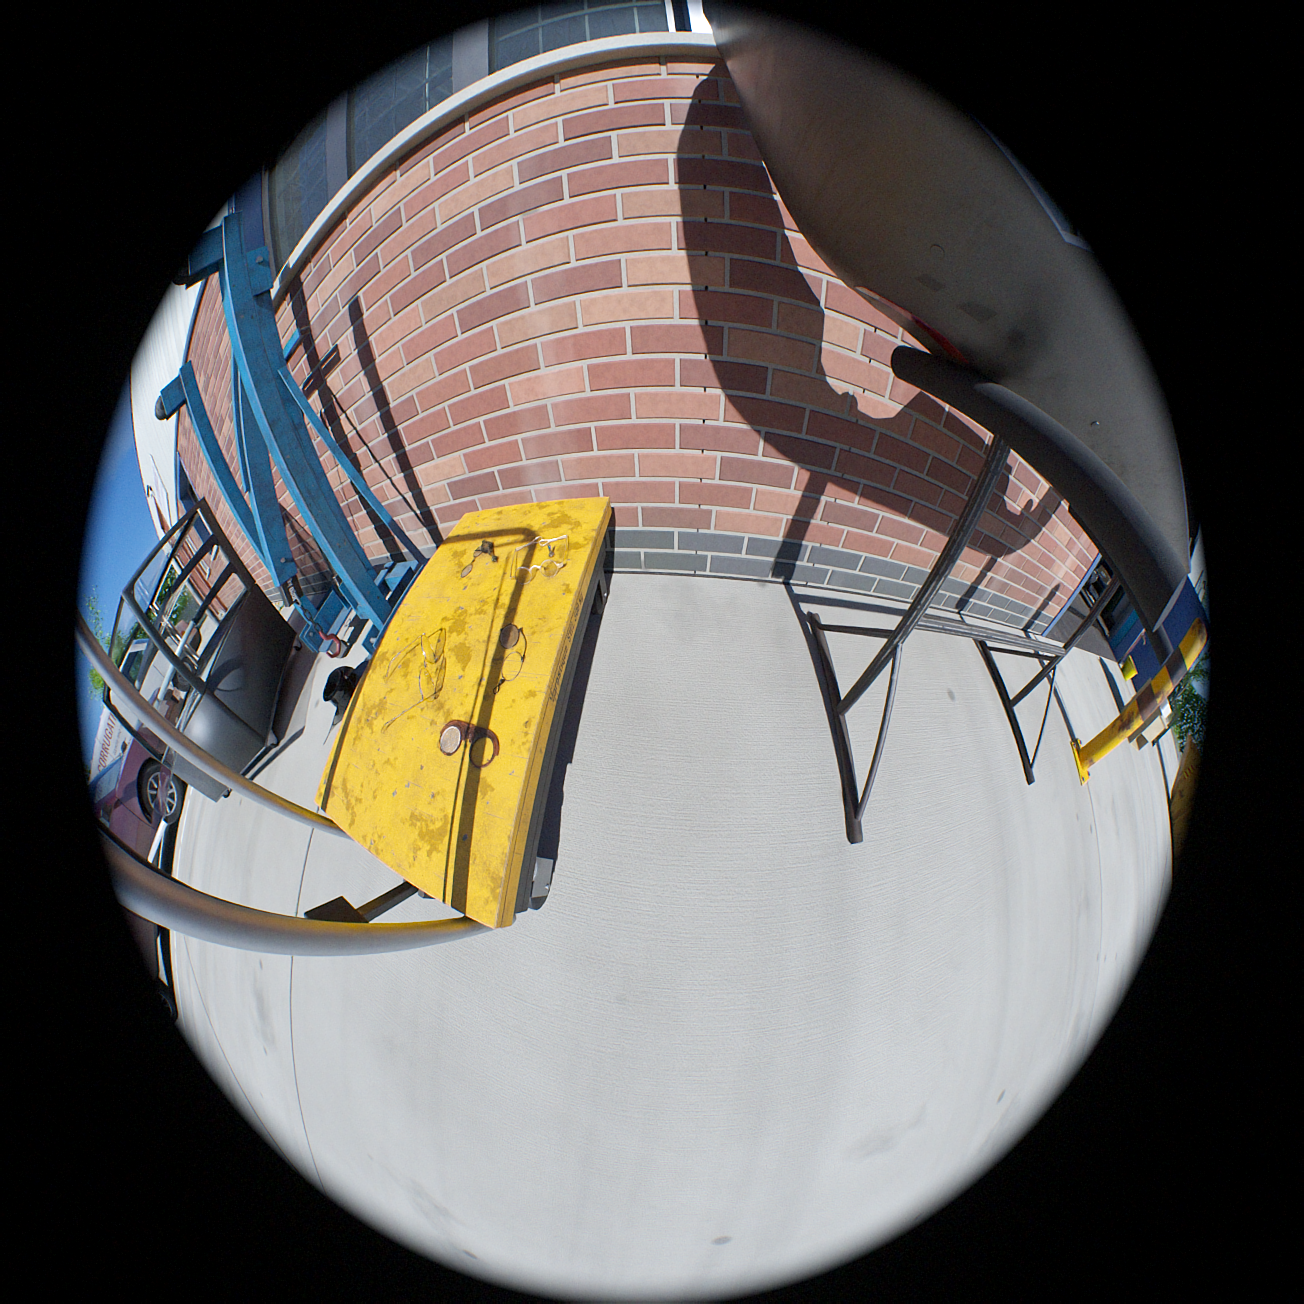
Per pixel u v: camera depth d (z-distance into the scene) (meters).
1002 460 0.145
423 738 0.377
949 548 0.276
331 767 0.336
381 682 0.440
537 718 0.393
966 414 0.181
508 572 0.576
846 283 0.226
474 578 0.578
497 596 0.537
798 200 0.122
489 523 0.709
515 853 0.309
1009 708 0.538
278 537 0.398
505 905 0.270
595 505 0.697
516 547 0.625
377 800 0.315
